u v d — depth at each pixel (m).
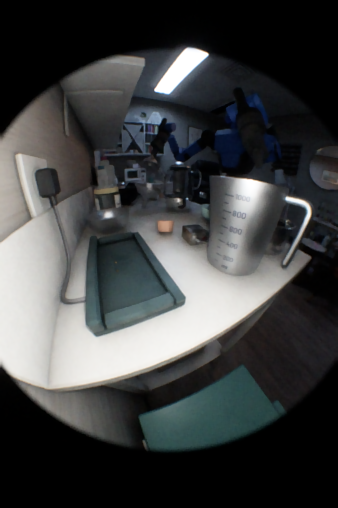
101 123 0.430
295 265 0.222
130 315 0.122
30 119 0.095
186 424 0.176
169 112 2.064
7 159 0.074
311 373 0.493
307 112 1.141
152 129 1.964
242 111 0.263
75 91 0.185
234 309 0.149
